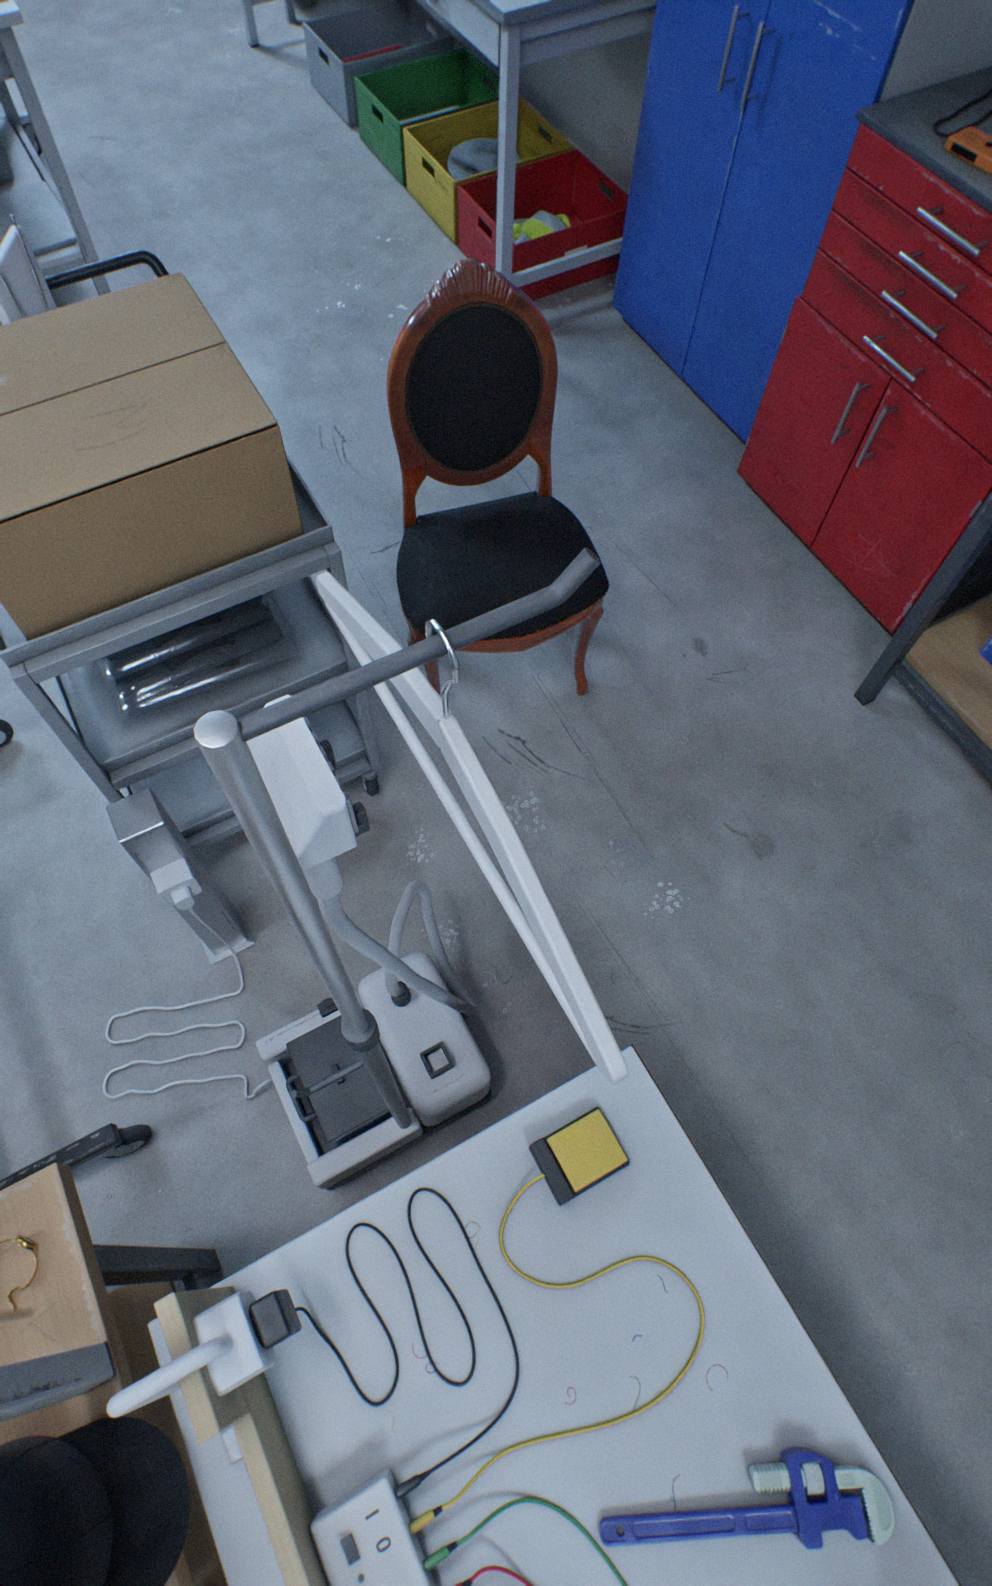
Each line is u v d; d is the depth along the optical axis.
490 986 1.971
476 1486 0.913
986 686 2.098
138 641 1.395
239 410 1.254
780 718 2.297
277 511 1.372
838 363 2.120
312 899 0.627
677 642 2.414
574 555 1.933
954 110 1.796
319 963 0.730
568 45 2.422
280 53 3.957
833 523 2.362
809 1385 0.951
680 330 2.739
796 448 2.367
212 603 1.406
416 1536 0.889
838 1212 1.752
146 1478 0.875
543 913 0.510
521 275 2.896
